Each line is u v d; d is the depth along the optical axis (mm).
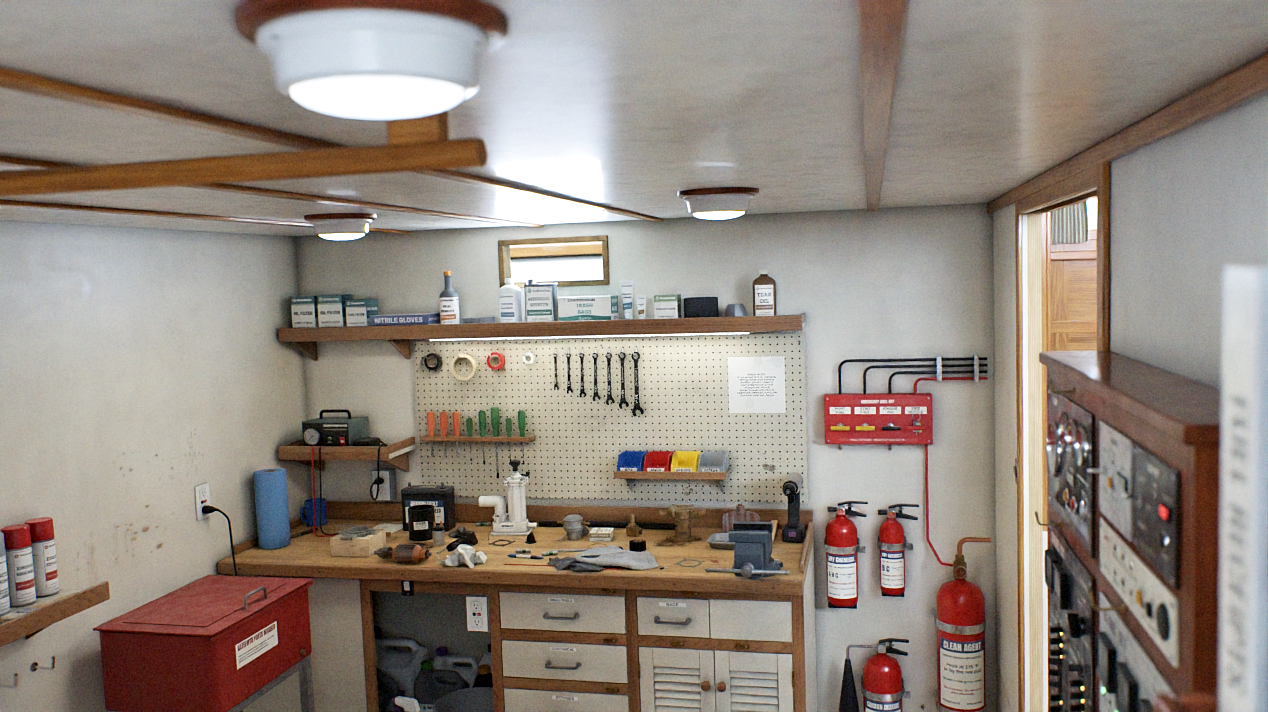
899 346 3458
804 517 3563
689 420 3621
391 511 3922
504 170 1822
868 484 3522
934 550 3431
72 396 2823
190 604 2967
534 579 3165
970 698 3335
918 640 3529
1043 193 2302
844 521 3455
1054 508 1670
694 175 2043
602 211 3082
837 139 1550
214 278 3443
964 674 3330
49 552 2633
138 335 3081
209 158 1100
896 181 2366
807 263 3504
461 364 3799
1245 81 1045
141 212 2411
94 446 2900
